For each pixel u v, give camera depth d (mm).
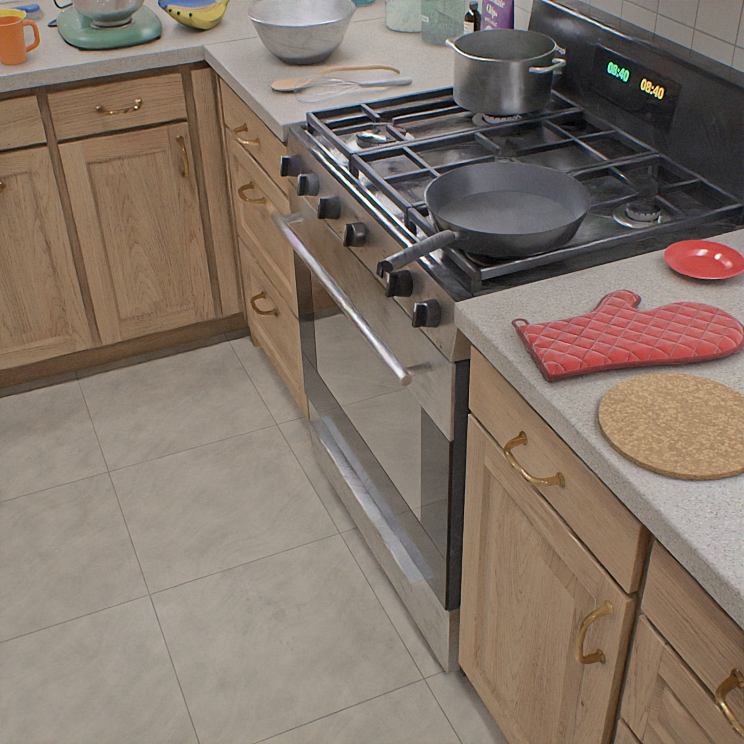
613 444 1174
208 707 1980
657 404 1230
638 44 1822
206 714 1967
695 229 1658
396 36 2485
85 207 2588
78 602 2211
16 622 2170
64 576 2276
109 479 2544
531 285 1488
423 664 2051
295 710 1969
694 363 1315
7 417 2766
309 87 2204
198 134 2615
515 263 1494
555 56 2056
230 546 2339
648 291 1465
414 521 1888
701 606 1089
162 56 2445
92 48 2443
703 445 1165
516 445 1380
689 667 1157
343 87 2198
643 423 1201
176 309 2860
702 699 1135
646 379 1273
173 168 2628
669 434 1183
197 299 2868
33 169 2482
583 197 1578
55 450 2644
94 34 2444
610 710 1372
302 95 2164
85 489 2515
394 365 1605
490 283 1533
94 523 2414
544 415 1282
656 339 1314
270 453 2611
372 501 2117
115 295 2763
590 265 1542
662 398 1240
